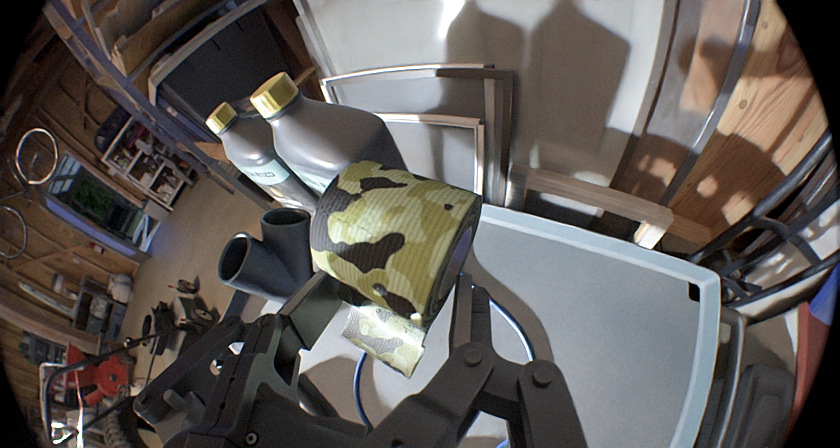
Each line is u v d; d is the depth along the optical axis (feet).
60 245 3.522
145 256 7.151
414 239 0.219
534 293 0.763
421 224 0.223
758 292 0.627
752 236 1.176
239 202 5.736
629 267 0.667
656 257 0.584
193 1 1.052
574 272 0.743
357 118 0.527
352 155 0.498
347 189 0.261
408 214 0.230
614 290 0.657
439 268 0.209
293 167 0.653
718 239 0.767
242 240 0.729
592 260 0.736
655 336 0.519
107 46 0.726
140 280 7.075
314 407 0.729
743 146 0.816
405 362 0.387
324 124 0.521
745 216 0.523
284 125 0.530
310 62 2.999
